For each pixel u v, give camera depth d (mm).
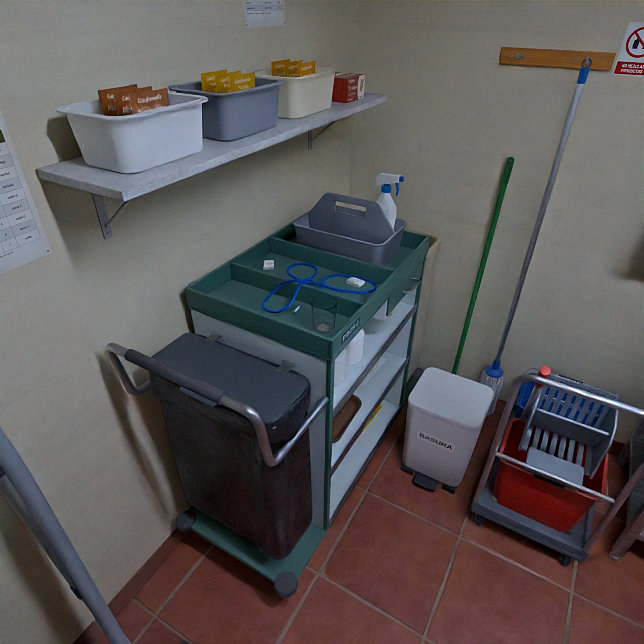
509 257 2006
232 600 1679
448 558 1810
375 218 1596
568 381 1672
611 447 2204
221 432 1300
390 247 1608
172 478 1689
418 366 2573
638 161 1607
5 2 819
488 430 2347
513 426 1879
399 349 2023
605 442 1537
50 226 1012
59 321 1100
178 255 1375
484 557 1814
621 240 1755
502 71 1679
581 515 1665
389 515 1959
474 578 1748
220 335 1379
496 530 1907
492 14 1610
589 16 1484
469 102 1784
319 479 1542
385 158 2069
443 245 2135
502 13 1594
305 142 1783
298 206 1879
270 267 1605
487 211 1956
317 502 1623
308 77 1281
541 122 1696
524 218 1894
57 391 1154
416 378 2380
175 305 1429
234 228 1565
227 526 1594
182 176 954
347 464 1922
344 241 1573
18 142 906
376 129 2024
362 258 1576
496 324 2199
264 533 1434
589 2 1467
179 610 1651
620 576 1758
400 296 1612
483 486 1756
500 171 1851
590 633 1599
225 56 1301
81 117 884
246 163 1518
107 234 1137
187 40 1175
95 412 1280
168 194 1272
